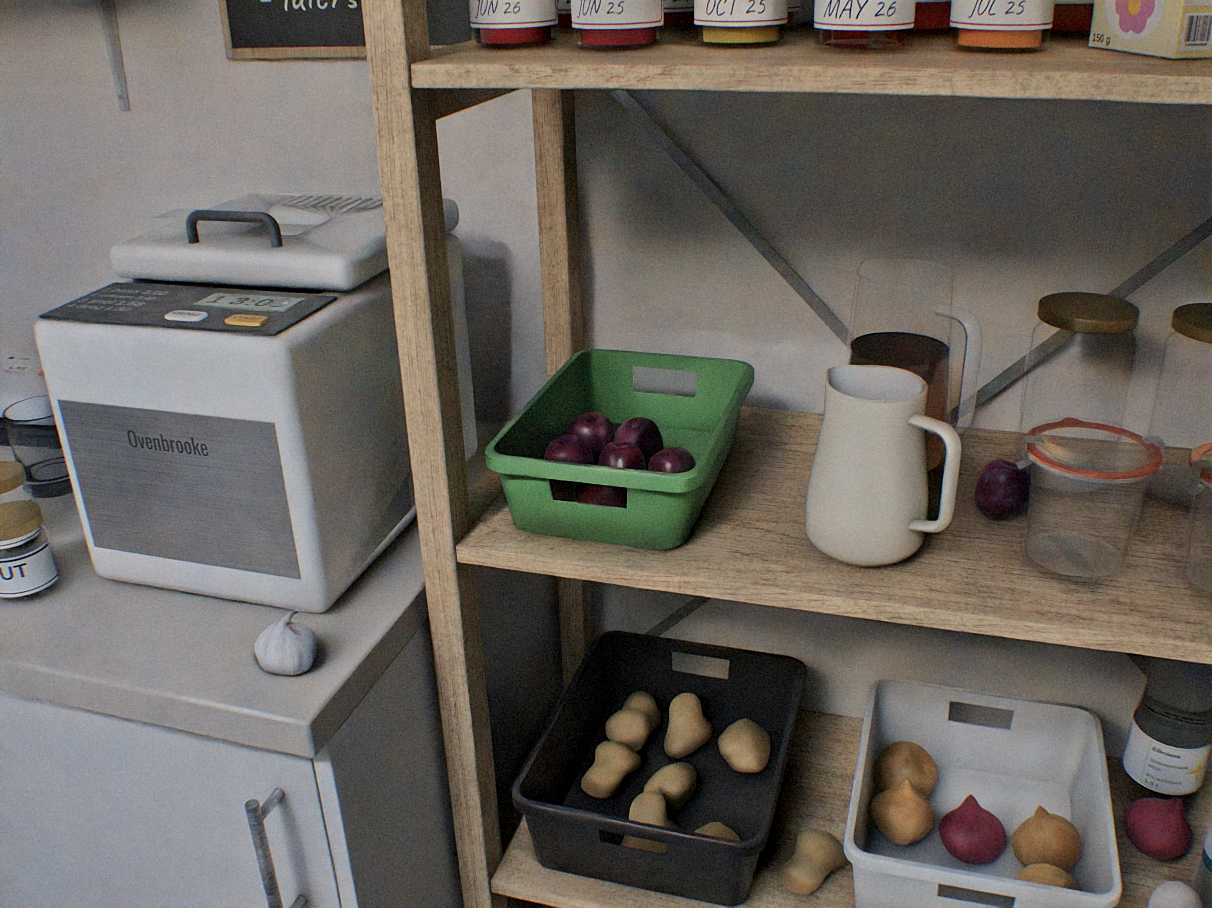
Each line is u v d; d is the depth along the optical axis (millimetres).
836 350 1247
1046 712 1269
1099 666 1315
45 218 1493
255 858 1006
